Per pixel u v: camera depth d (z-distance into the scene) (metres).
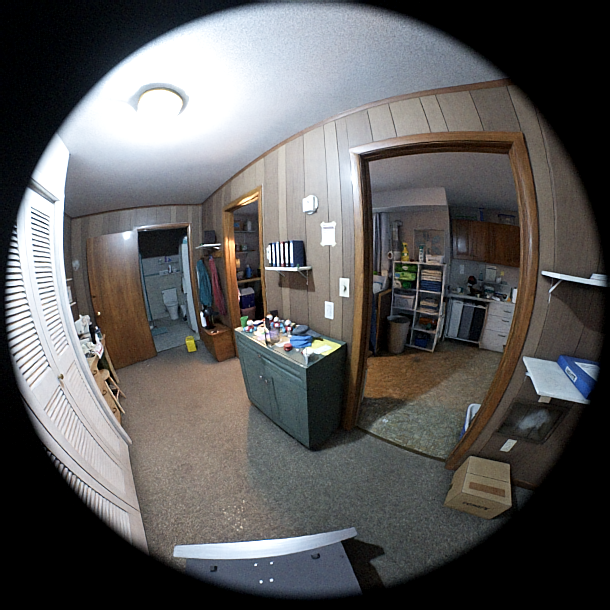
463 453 0.692
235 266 2.436
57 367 0.365
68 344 0.543
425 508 0.529
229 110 0.743
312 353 1.047
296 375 1.068
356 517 0.604
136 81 0.240
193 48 0.214
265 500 0.755
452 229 2.775
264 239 1.679
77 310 1.378
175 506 0.522
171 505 0.517
